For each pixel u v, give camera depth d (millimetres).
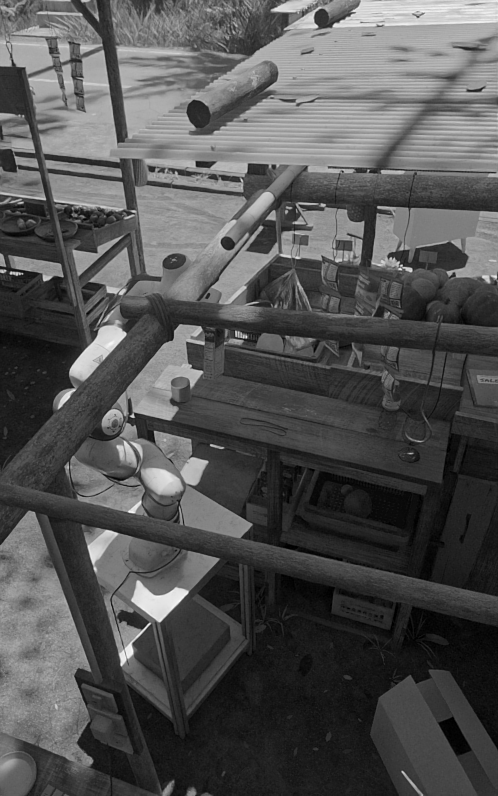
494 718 2476
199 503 2247
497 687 2570
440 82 1808
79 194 6641
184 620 2546
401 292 1733
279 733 2446
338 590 2883
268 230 5894
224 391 2472
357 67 2050
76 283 3837
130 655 2542
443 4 2871
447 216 5154
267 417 2350
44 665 2672
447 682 2239
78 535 1029
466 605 609
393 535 2420
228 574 2957
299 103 1752
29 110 3130
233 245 1275
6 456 3645
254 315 1110
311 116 1649
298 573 663
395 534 2412
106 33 3664
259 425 2314
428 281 3091
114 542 2121
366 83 1873
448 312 2882
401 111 1636
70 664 2674
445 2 2925
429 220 5123
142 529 720
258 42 11441
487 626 2778
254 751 2395
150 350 1128
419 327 1018
